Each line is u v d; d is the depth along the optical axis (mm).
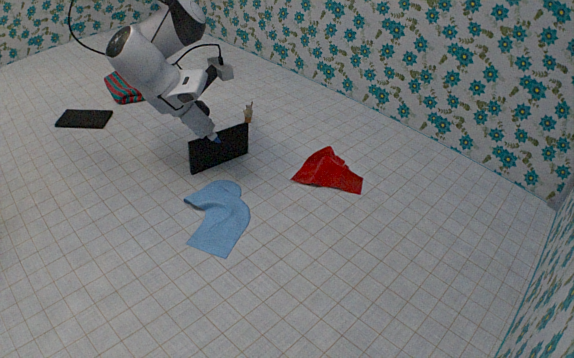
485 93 956
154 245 715
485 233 823
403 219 839
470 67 956
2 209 723
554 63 787
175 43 731
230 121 1092
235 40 1558
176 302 623
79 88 1186
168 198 821
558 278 484
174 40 724
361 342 596
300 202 853
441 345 595
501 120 953
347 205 860
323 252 746
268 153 987
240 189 865
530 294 642
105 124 1021
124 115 1071
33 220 716
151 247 710
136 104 1126
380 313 644
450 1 915
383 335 609
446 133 1088
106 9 1597
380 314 642
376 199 885
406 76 1105
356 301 661
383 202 879
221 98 1195
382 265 731
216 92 1225
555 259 592
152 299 620
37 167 851
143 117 1071
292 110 1174
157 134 1009
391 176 960
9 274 597
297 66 1386
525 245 799
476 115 1000
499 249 785
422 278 712
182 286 650
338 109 1208
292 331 604
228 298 642
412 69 1081
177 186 855
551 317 394
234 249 730
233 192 855
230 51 1516
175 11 688
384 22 1078
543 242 809
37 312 552
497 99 938
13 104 1081
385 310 649
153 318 592
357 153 1025
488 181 984
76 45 1501
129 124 1036
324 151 974
